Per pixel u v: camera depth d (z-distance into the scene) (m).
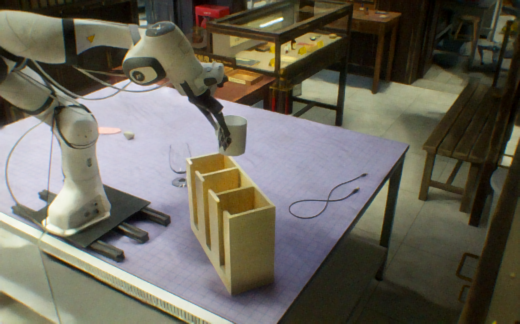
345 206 1.759
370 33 4.822
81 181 1.544
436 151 3.070
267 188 1.862
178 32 1.121
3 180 1.893
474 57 5.745
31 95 1.344
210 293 1.364
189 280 1.409
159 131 2.306
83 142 1.417
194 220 1.580
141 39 1.140
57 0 4.454
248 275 1.350
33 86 1.343
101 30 1.217
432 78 5.534
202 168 1.539
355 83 5.354
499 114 2.659
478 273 1.063
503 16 8.580
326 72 5.685
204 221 1.454
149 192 1.828
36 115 1.406
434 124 4.394
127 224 1.597
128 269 1.448
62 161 1.520
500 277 1.455
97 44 1.243
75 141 1.406
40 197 1.769
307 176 1.946
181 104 2.611
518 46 2.474
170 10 6.277
